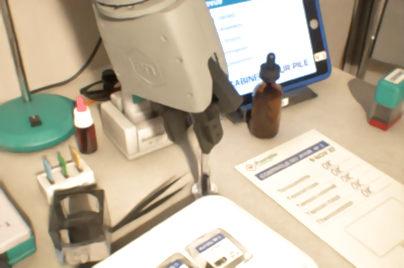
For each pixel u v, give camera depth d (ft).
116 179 1.870
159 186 1.837
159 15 1.122
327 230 1.647
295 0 2.331
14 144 1.973
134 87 1.406
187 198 1.783
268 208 1.741
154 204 1.751
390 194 1.796
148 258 1.502
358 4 4.406
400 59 3.658
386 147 2.042
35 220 1.690
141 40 1.212
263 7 2.252
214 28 1.240
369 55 3.790
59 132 2.036
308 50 2.382
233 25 2.186
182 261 1.512
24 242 1.502
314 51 2.401
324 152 2.005
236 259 1.518
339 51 4.594
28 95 2.187
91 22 2.697
